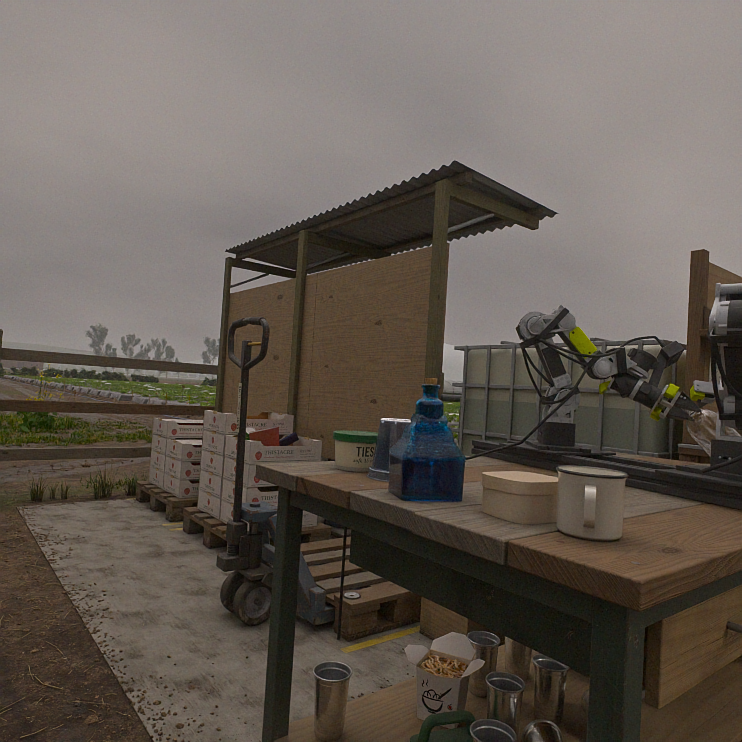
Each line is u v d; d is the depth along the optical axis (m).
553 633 0.762
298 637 2.138
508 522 0.748
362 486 0.957
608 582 0.555
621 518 0.683
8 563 2.767
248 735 1.525
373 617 2.201
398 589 2.317
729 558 0.664
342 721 1.127
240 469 2.246
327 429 3.562
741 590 0.803
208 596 2.489
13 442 7.289
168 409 4.787
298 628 2.218
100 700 1.654
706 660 0.729
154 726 1.537
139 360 4.634
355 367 3.372
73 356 4.329
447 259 2.837
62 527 3.445
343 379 3.462
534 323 1.427
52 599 2.364
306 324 3.853
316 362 3.719
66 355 4.299
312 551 2.811
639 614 0.588
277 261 5.166
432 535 0.743
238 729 1.548
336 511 0.995
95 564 2.814
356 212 3.569
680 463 1.722
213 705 1.655
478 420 2.611
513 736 0.973
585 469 0.751
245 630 2.170
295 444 3.535
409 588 0.989
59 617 2.196
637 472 1.135
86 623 2.136
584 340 1.421
